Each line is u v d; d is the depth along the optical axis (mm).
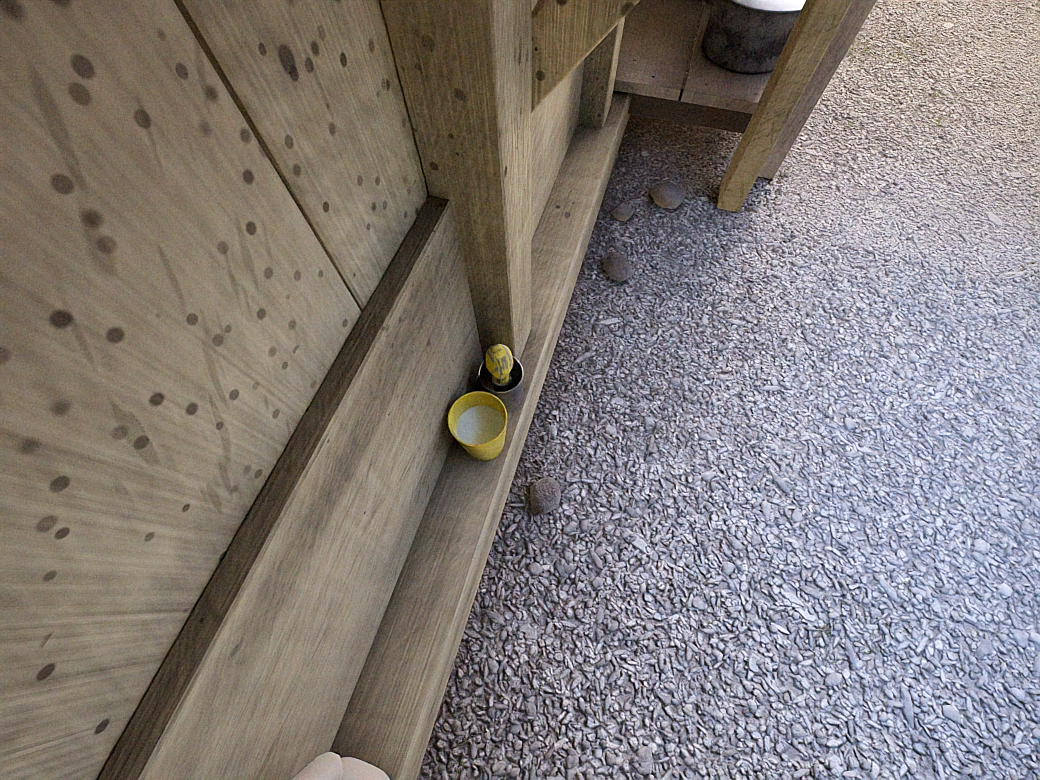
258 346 237
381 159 301
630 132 1059
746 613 608
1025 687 566
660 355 789
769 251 892
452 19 252
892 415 734
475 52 265
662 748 545
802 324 812
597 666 581
